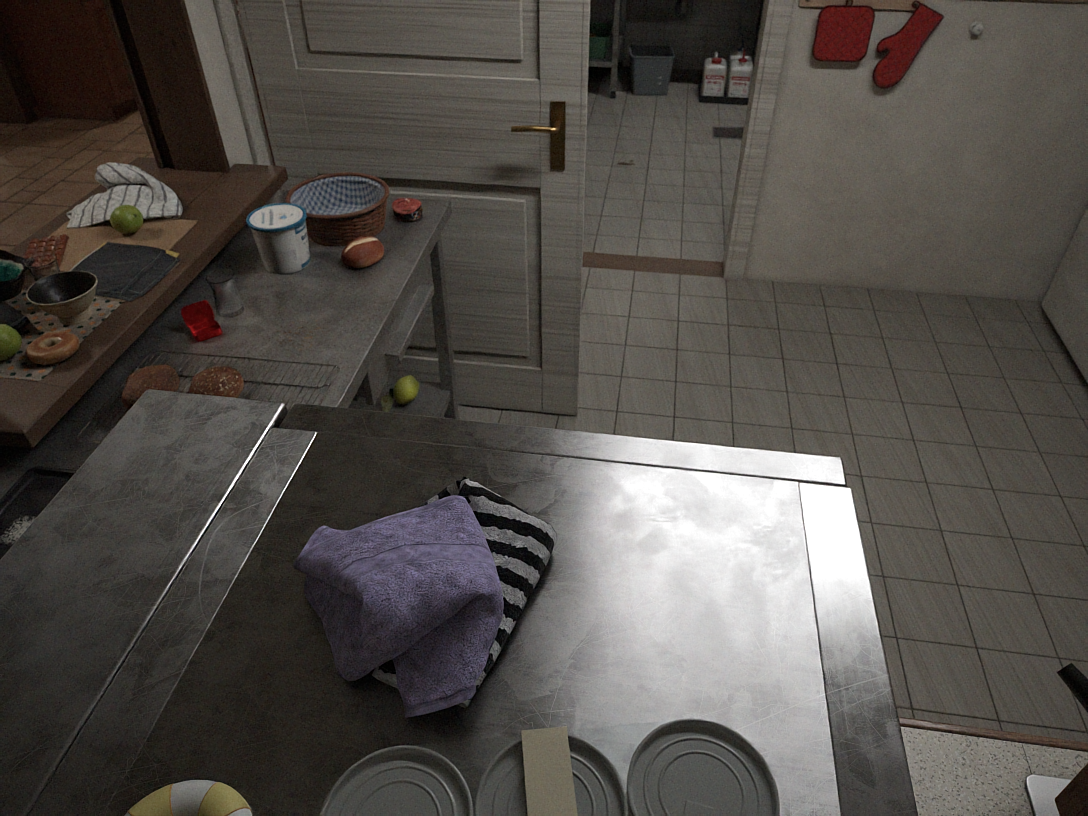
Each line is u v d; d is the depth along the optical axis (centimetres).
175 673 56.1
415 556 55.0
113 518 67.4
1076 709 194.7
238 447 74.2
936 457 263.6
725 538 65.6
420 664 53.7
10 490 130.8
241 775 50.6
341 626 55.4
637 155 457.3
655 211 402.4
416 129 220.2
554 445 75.2
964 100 291.2
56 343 148.6
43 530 66.4
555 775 39.5
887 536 237.3
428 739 52.4
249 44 212.0
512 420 278.2
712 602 60.7
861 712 53.8
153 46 193.2
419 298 195.3
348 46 209.0
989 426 275.4
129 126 492.9
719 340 315.4
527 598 59.7
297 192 202.6
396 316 179.8
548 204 228.7
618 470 71.8
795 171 317.3
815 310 332.0
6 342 144.2
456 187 230.9
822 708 54.1
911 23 273.4
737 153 459.3
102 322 157.5
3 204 409.4
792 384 293.7
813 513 67.7
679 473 71.5
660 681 55.6
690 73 571.0
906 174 311.5
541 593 61.4
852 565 63.5
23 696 54.8
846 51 282.5
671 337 317.0
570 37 198.7
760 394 289.2
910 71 287.7
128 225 181.0
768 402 285.6
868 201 320.7
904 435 271.9
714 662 56.8
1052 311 314.4
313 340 166.4
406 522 59.2
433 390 254.0
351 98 217.4
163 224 188.8
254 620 59.5
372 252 188.1
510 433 76.5
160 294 166.0
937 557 231.1
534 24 199.1
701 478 71.0
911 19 273.1
